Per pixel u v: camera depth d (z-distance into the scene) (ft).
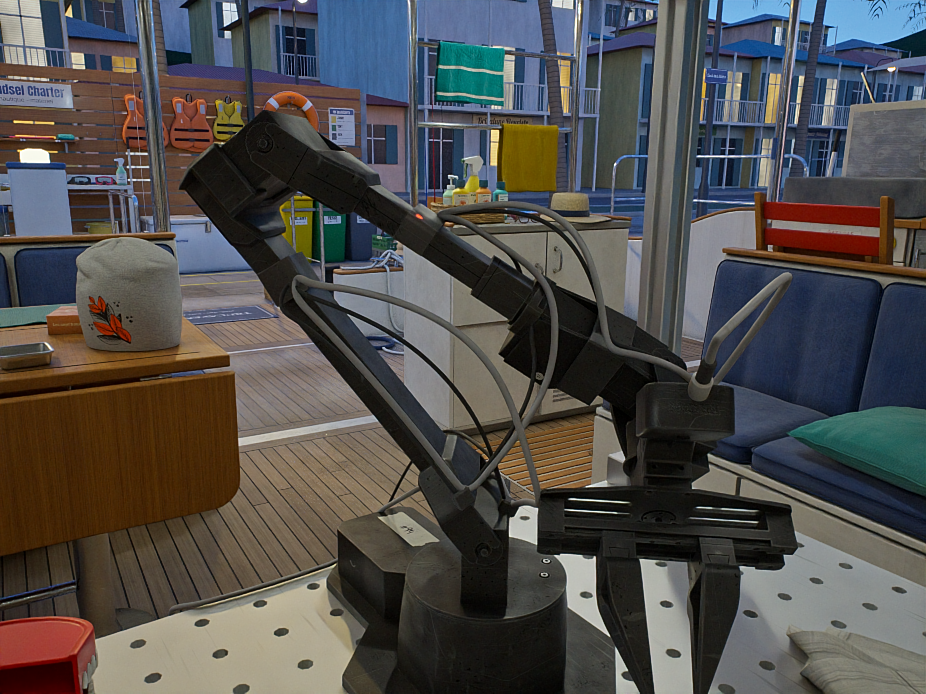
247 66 27.254
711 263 16.420
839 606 2.287
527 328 1.721
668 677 1.956
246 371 13.904
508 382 10.748
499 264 1.717
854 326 6.987
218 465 5.327
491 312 10.287
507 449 1.687
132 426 4.979
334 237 29.021
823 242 7.547
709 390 1.295
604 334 1.658
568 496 1.528
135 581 6.971
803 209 7.625
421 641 1.805
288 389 12.835
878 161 13.021
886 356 6.733
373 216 1.674
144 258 5.267
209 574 7.091
